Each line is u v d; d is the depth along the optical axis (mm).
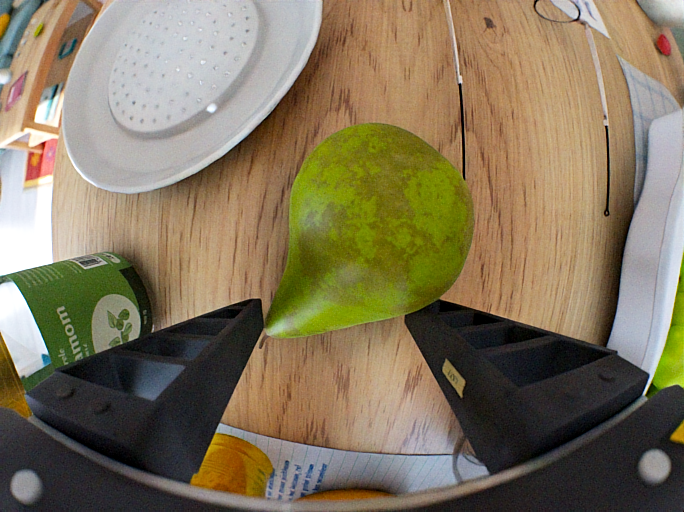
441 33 105
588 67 106
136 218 115
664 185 83
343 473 139
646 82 102
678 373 57
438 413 134
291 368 127
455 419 135
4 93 444
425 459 139
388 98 111
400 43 106
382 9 103
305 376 128
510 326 69
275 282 121
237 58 93
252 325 96
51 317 54
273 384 129
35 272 57
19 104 476
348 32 105
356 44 106
